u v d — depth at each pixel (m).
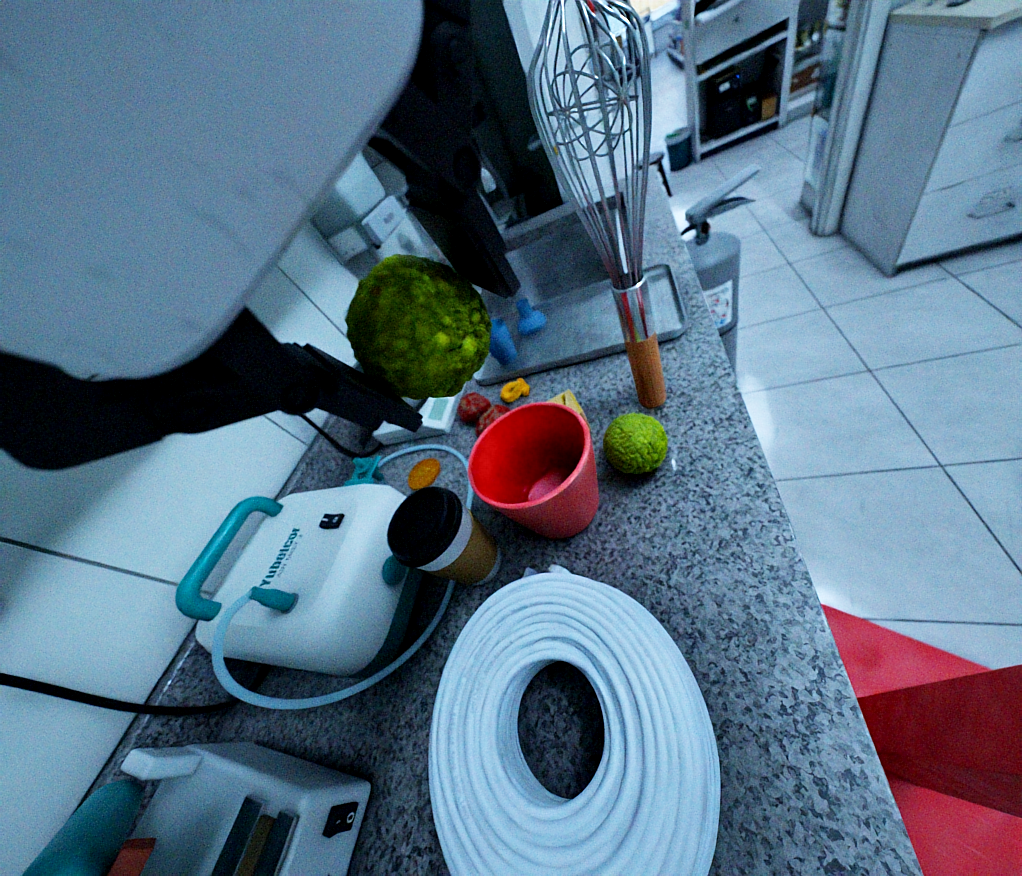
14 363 0.060
